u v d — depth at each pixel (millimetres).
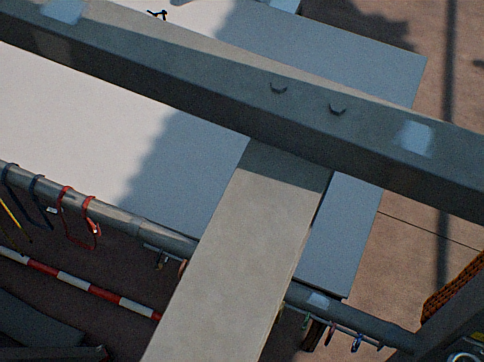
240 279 776
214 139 1927
